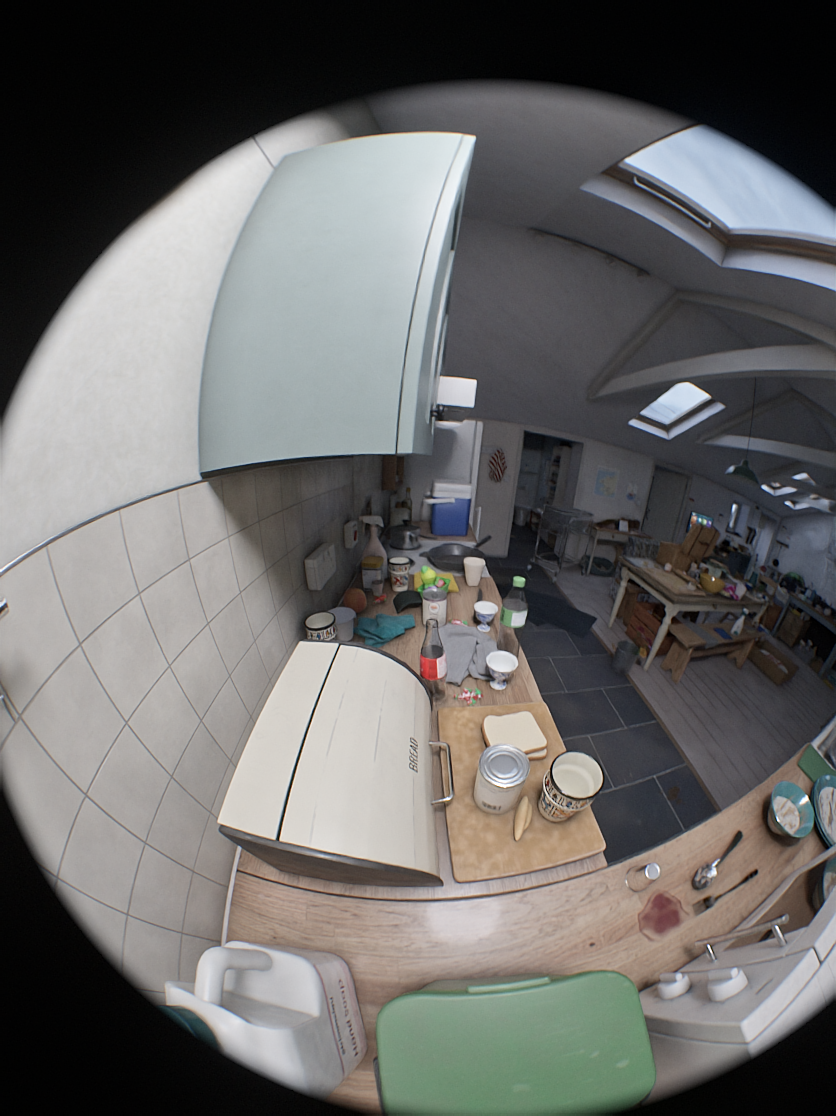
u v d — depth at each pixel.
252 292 0.139
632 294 1.212
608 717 1.788
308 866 0.210
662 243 0.502
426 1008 0.067
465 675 0.719
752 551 5.836
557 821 0.389
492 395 2.879
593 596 3.542
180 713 0.214
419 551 1.545
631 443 3.647
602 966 0.170
